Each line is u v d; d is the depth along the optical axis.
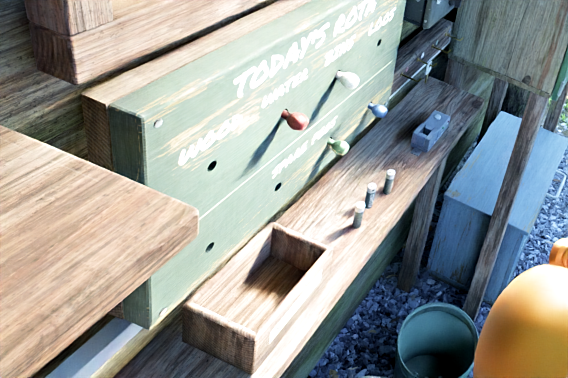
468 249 1.782
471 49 1.404
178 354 0.772
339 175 1.075
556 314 0.239
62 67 0.476
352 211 1.015
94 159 0.566
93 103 0.533
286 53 0.691
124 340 0.692
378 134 1.192
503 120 2.079
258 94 0.671
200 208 0.656
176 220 0.402
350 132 0.957
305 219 0.979
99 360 0.667
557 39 1.320
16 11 0.481
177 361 0.766
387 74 1.011
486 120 2.184
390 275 1.880
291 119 0.728
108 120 0.539
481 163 1.860
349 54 0.844
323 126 0.855
